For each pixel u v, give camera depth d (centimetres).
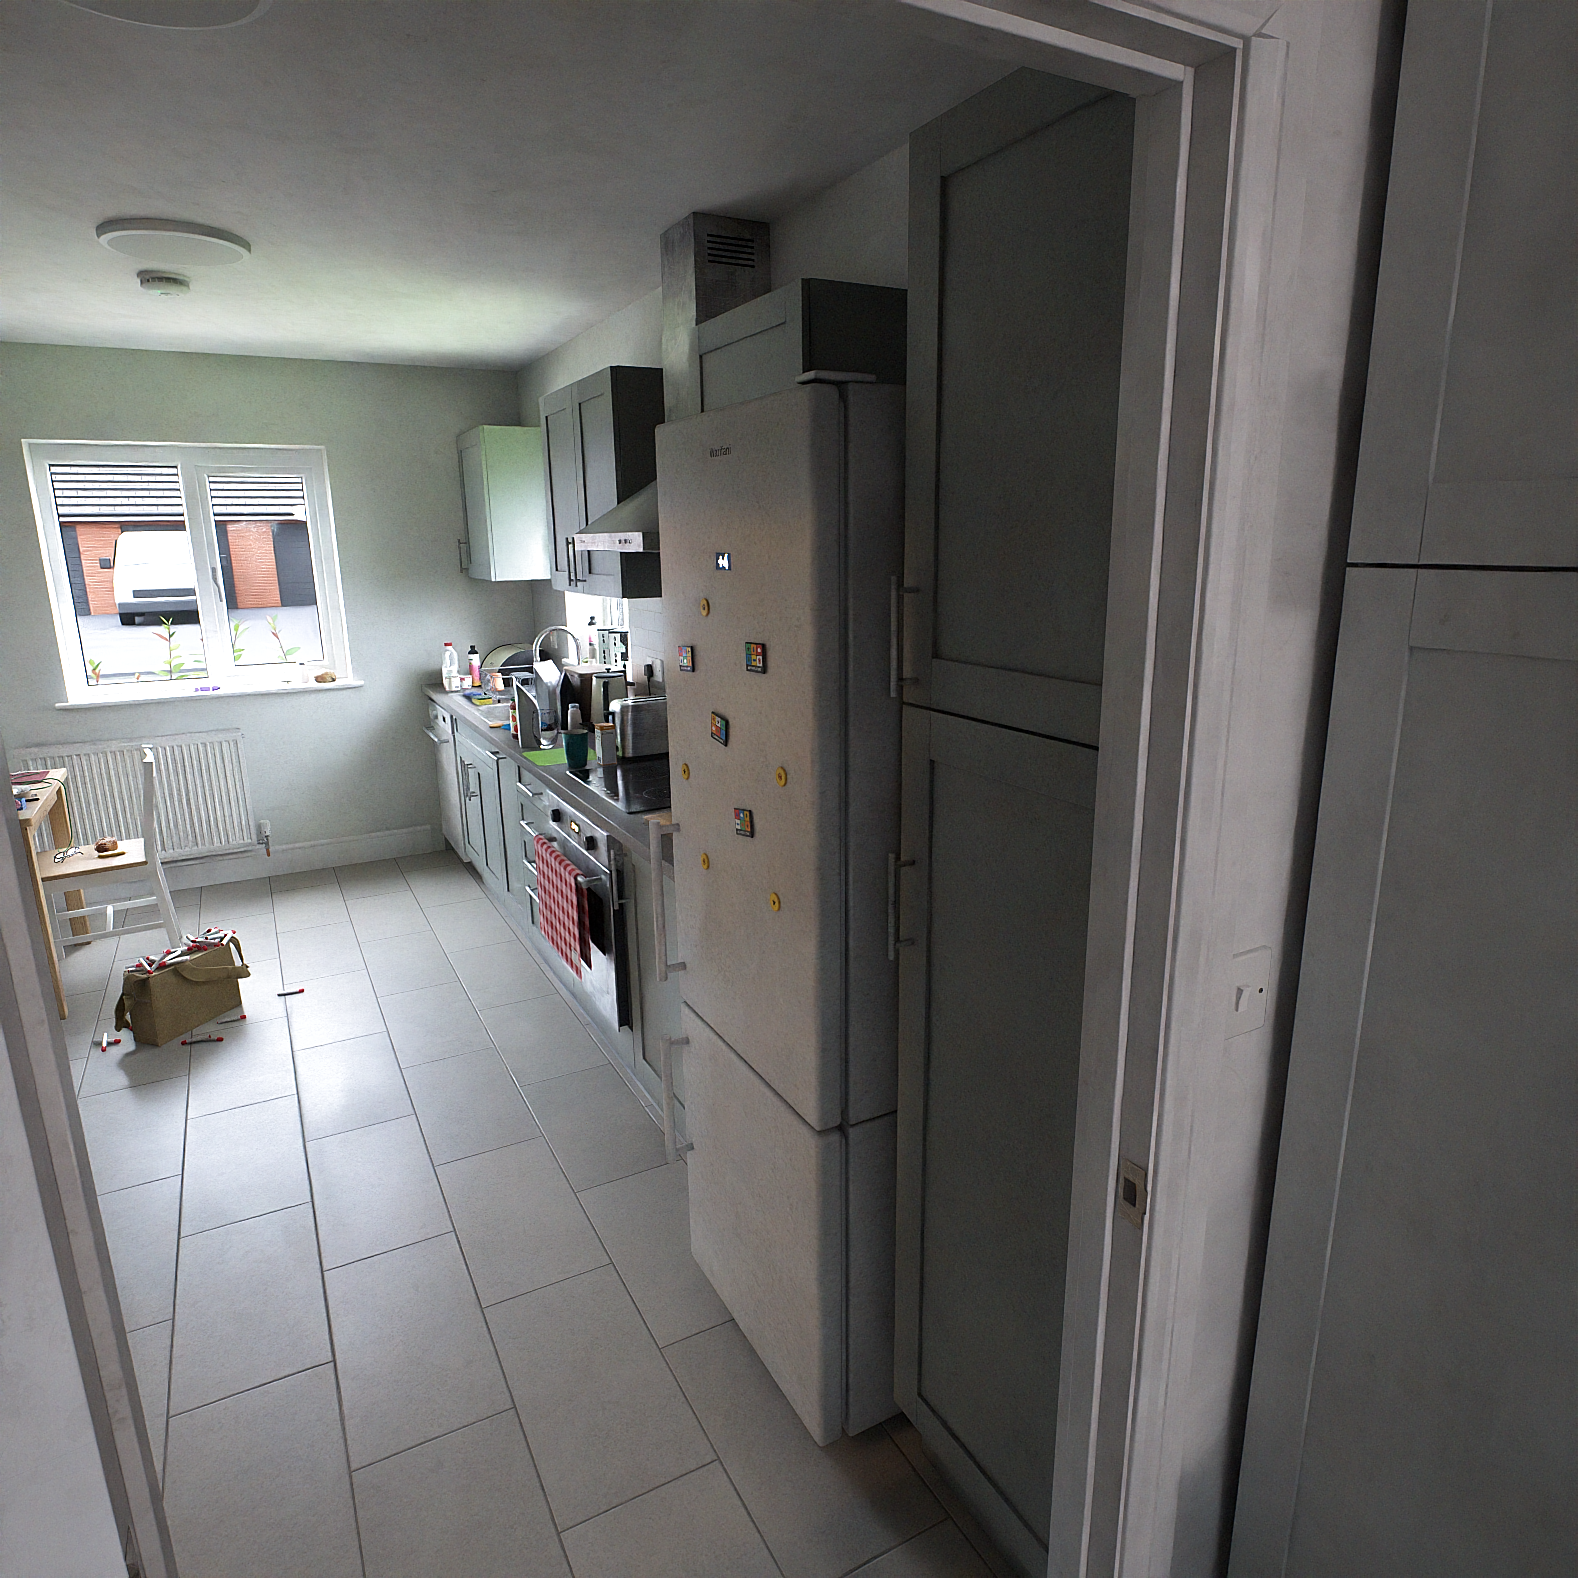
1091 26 72.7
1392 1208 95.7
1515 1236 86.0
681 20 169.3
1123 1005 98.2
